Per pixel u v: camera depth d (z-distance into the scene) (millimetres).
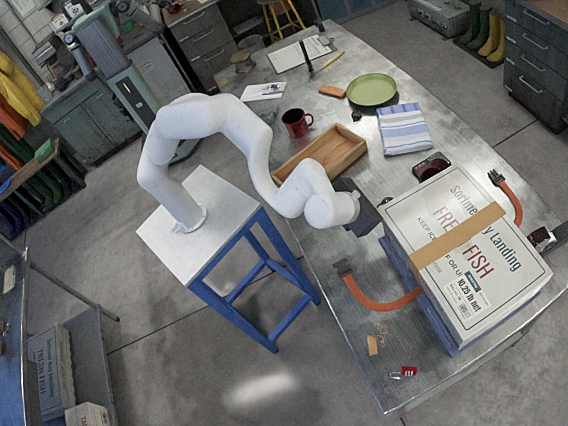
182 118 820
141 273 2496
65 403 1673
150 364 2068
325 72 1596
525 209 940
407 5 3373
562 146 1916
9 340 1350
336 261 1071
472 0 2507
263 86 1670
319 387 1703
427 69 2705
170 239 1334
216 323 2092
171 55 3213
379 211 944
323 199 778
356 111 1380
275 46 1876
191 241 1294
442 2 2813
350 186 914
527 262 726
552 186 1812
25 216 3398
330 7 3308
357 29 3345
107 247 2770
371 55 1569
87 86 2856
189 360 2008
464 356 798
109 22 2165
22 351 1294
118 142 3370
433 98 1300
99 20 2052
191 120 807
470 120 2287
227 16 3456
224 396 1823
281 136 1445
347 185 906
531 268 715
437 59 2738
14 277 1582
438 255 821
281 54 1796
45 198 3389
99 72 2817
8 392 1183
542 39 1597
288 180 829
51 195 3449
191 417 1802
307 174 795
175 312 2224
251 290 2141
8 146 3047
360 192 929
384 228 1001
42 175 3244
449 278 782
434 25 2909
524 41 1758
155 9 2472
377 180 1180
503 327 796
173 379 1967
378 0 3389
